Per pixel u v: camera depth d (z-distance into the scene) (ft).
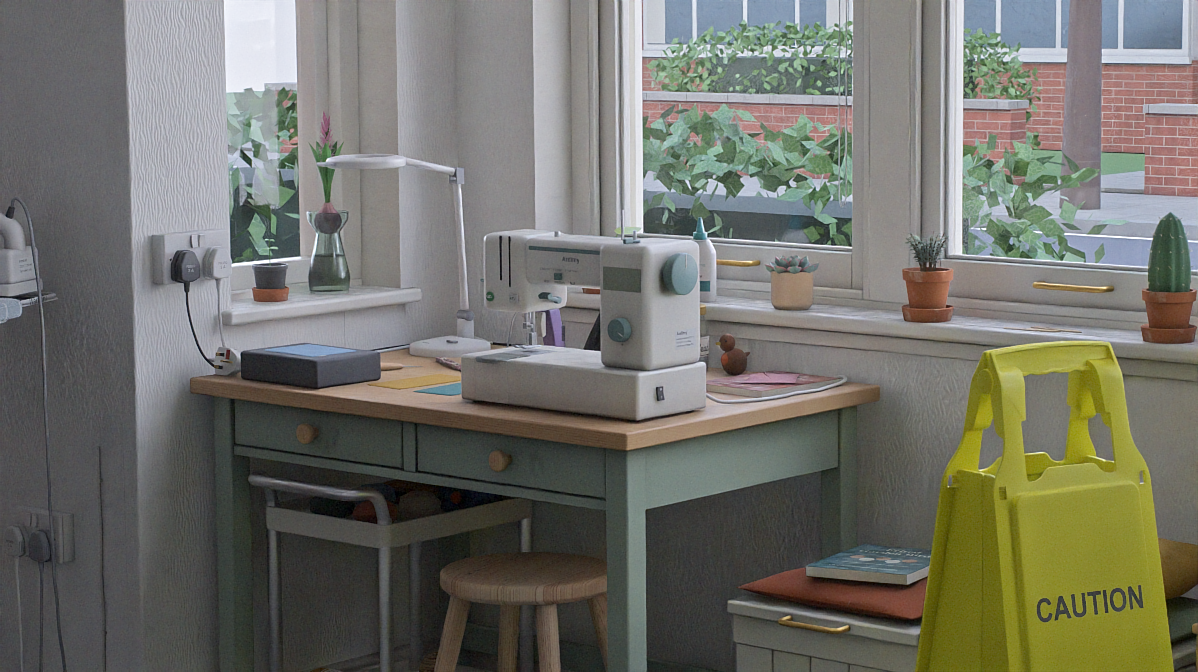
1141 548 11.748
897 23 15.944
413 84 17.487
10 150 16.541
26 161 16.452
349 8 17.489
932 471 15.674
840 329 15.848
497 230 17.663
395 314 17.512
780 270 16.118
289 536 16.974
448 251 17.825
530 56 17.342
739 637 14.714
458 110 17.785
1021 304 15.590
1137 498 11.760
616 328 14.427
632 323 14.423
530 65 17.349
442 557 17.702
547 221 17.524
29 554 16.475
